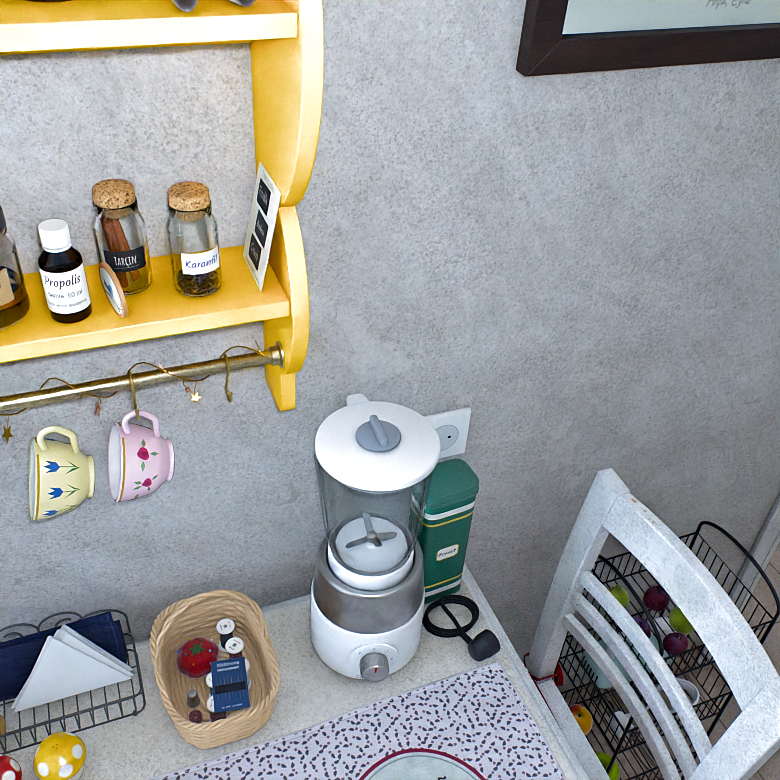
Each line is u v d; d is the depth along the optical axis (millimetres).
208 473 1066
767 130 1067
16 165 749
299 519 1187
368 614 1053
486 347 1116
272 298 803
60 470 842
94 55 718
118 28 565
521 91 897
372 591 1043
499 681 1157
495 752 1076
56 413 925
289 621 1216
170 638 1150
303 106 642
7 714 1078
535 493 1366
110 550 1085
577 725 1430
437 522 1141
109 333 748
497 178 955
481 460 1261
